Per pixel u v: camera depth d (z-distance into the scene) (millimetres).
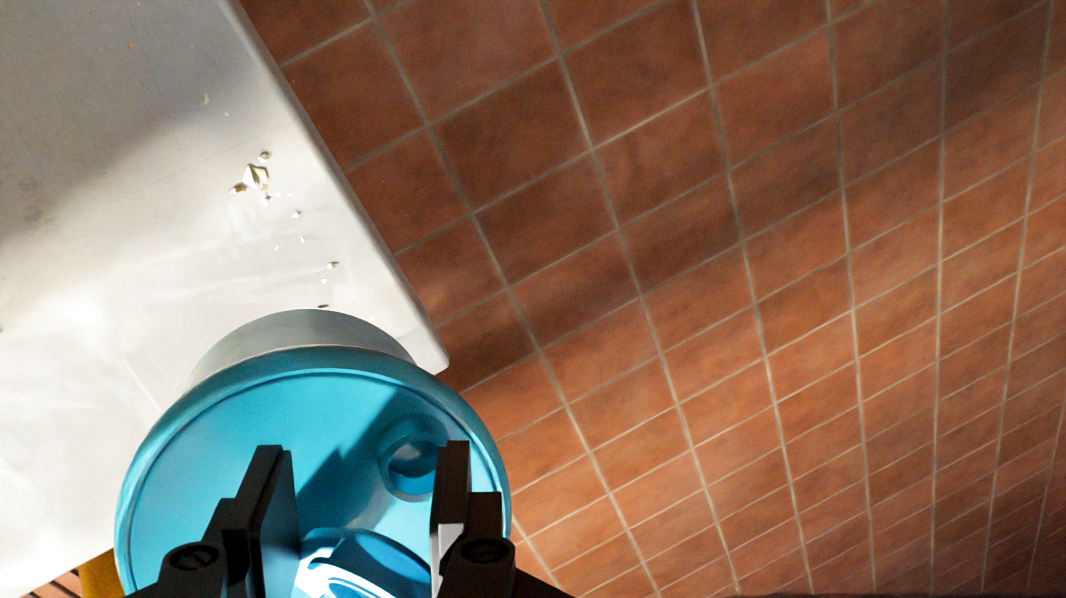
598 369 2246
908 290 2507
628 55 1704
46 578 530
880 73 1961
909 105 2054
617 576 2929
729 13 1726
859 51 1901
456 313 1959
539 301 2026
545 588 232
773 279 2269
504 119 1695
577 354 2183
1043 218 2521
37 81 357
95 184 391
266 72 388
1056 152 2355
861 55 1909
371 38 1505
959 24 1953
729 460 2730
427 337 518
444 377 2070
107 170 389
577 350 2174
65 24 348
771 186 2059
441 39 1550
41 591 2039
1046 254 2641
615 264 2038
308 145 416
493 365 2102
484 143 1712
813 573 3452
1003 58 2067
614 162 1853
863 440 2945
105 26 353
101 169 388
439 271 1869
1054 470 3656
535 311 2041
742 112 1891
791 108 1933
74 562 529
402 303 495
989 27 1991
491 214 1824
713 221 2063
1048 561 4315
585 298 2072
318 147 421
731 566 3172
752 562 3210
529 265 1947
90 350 443
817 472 2969
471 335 2016
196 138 395
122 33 357
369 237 461
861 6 1828
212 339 465
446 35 1549
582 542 2724
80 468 487
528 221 1870
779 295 2318
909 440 3057
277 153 413
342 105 1561
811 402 2690
